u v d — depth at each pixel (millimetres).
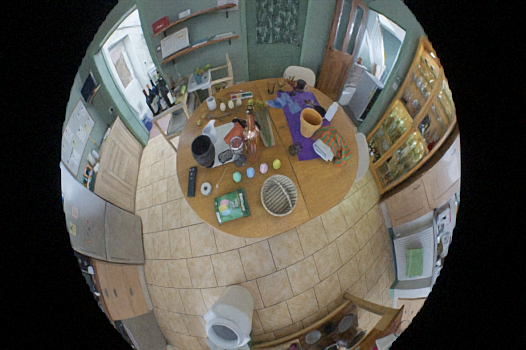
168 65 986
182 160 701
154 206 1253
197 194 612
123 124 1074
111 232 505
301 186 637
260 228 550
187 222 1213
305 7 831
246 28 1012
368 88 1467
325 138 703
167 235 1119
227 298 643
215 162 692
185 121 1115
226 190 626
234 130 628
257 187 635
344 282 896
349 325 438
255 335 679
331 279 941
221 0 636
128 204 1054
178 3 452
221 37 885
